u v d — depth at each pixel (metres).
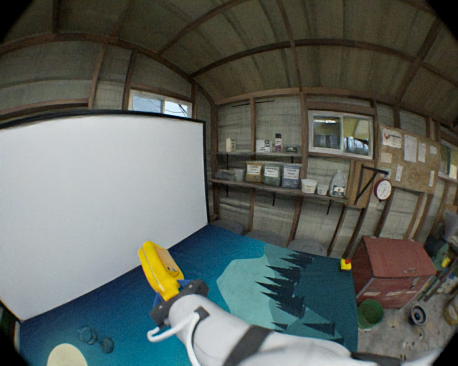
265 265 0.692
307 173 1.342
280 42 0.630
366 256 0.702
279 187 1.300
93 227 0.396
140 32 0.450
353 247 1.093
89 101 0.436
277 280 0.569
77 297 0.208
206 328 0.072
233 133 1.728
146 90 0.819
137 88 0.739
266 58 0.871
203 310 0.093
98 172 0.416
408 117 0.398
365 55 0.339
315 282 0.495
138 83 0.777
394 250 0.518
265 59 0.887
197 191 1.043
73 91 0.325
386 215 0.748
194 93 1.286
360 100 0.756
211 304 0.120
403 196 0.620
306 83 1.008
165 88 1.023
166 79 0.993
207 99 1.563
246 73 1.135
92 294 0.286
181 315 0.096
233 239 0.974
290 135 1.335
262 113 1.442
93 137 0.363
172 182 0.825
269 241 1.322
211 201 2.046
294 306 0.392
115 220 0.507
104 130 0.403
